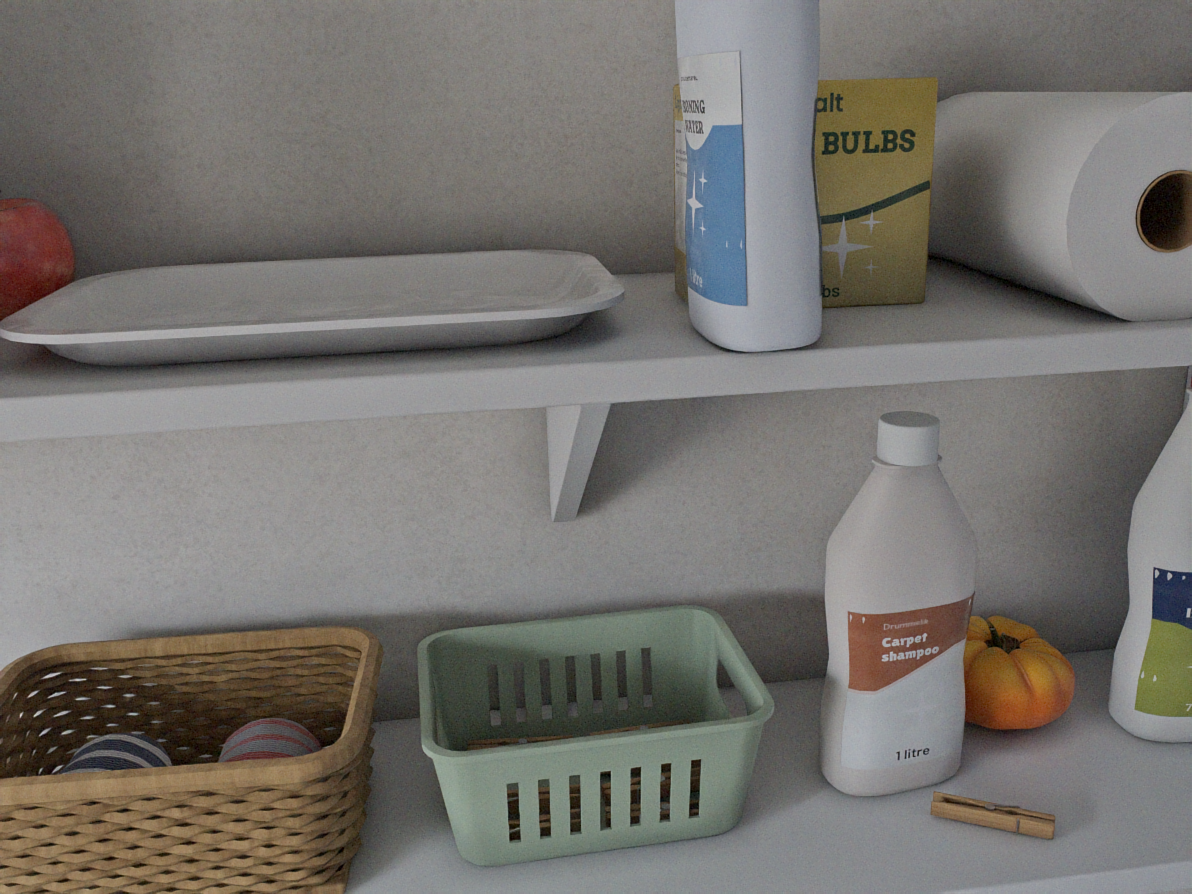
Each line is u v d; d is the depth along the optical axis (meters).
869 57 0.738
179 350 0.523
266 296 0.683
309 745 0.706
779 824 0.703
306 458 0.765
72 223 0.699
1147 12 0.756
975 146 0.649
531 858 0.669
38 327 0.516
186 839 0.621
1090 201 0.545
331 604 0.800
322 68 0.692
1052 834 0.679
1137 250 0.557
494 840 0.658
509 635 0.772
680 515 0.818
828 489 0.829
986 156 0.632
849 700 0.707
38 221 0.630
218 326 0.507
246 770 0.601
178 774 0.598
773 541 0.835
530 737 0.775
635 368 0.519
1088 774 0.744
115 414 0.492
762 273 0.505
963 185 0.653
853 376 0.536
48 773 0.730
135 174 0.695
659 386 0.524
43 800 0.595
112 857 0.657
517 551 0.808
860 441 0.821
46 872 0.617
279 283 0.690
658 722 0.803
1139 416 0.848
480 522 0.797
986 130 0.647
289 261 0.699
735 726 0.649
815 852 0.676
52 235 0.635
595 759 0.645
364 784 0.686
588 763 0.645
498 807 0.647
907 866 0.662
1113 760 0.759
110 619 0.779
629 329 0.584
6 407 0.484
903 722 0.710
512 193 0.732
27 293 0.628
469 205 0.730
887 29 0.735
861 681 0.701
